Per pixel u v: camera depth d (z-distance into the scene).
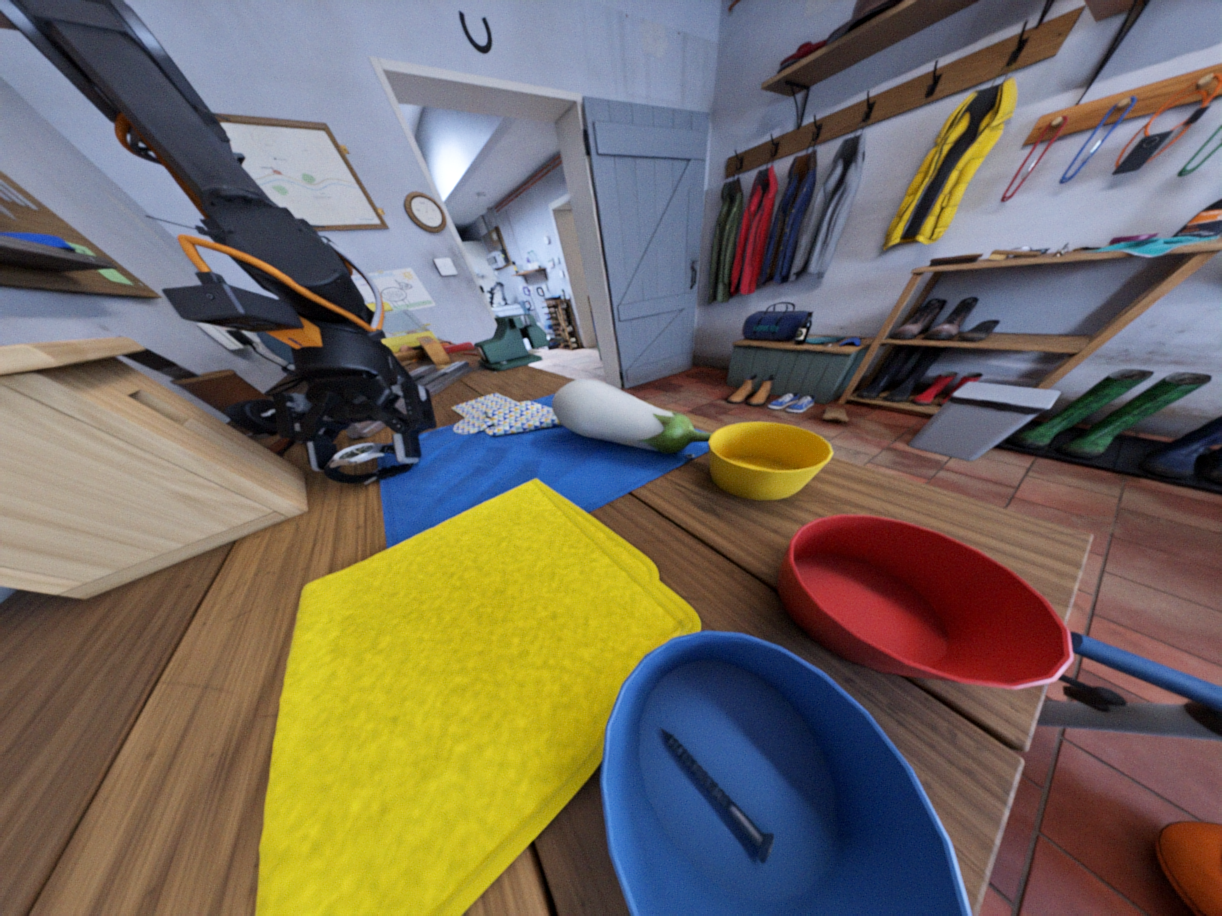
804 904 0.073
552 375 0.569
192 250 0.180
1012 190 1.207
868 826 0.076
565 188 2.963
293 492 0.266
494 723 0.112
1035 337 1.318
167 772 0.114
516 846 0.087
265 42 0.924
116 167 0.913
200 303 0.178
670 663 0.115
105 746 0.124
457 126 2.458
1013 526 0.164
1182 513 0.954
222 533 0.229
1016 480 1.162
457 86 1.201
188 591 0.194
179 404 0.234
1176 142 0.950
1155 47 0.898
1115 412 1.190
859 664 0.117
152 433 0.182
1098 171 1.063
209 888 0.089
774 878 0.078
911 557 0.135
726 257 2.078
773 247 1.834
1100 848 0.467
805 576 0.150
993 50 1.063
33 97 0.799
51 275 0.437
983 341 1.352
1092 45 0.957
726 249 2.056
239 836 0.097
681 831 0.086
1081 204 1.122
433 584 0.170
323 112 1.053
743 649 0.105
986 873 0.076
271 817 0.097
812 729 0.101
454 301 1.606
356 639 0.147
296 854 0.090
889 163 1.395
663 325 2.446
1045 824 0.491
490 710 0.116
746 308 2.325
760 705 0.109
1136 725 0.322
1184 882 0.397
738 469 0.185
